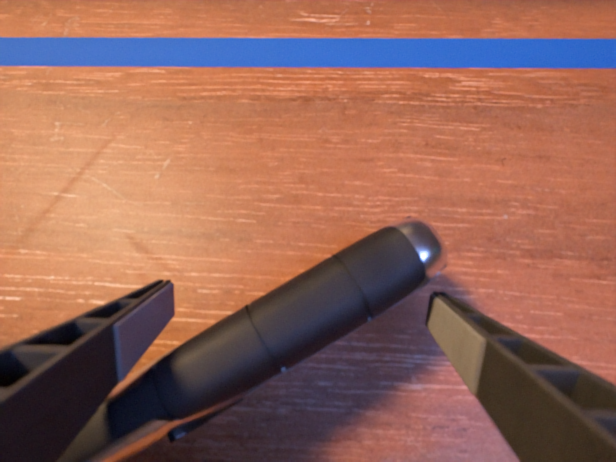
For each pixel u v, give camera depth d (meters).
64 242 0.144
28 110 0.166
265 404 0.123
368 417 0.122
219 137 0.160
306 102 0.166
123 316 0.080
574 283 0.136
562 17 0.182
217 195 0.150
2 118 0.165
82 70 0.174
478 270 0.138
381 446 0.119
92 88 0.170
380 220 0.146
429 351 0.129
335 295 0.092
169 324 0.133
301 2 0.188
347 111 0.164
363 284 0.093
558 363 0.069
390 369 0.127
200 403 0.083
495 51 0.175
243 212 0.148
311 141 0.159
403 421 0.121
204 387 0.083
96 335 0.069
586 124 0.160
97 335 0.070
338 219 0.146
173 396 0.082
